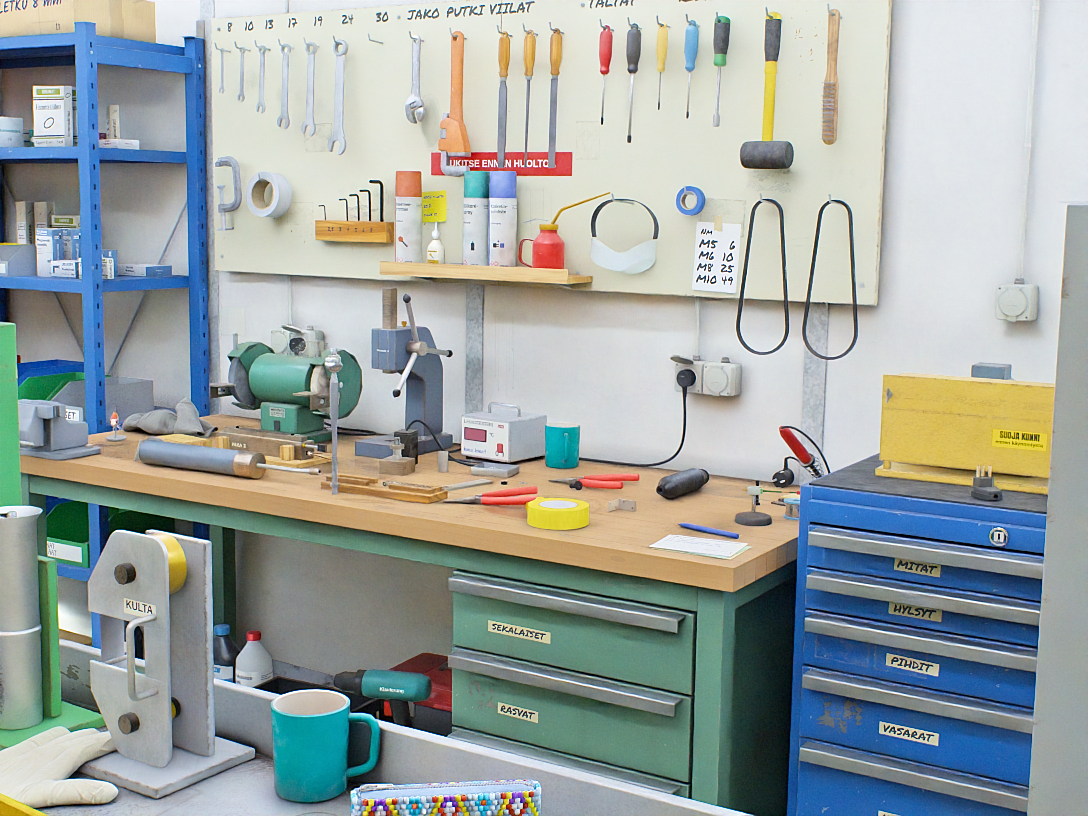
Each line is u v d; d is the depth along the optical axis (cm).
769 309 311.2
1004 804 231.8
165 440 341.5
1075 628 63.6
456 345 356.1
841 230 295.8
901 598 237.2
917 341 294.8
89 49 355.5
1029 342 283.0
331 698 152.9
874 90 289.0
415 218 343.9
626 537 259.2
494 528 264.6
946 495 241.3
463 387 356.4
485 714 273.1
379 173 356.9
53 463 326.2
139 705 152.3
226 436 334.4
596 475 308.0
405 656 375.5
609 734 258.8
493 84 336.5
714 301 317.9
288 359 353.0
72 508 400.3
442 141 338.7
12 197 436.5
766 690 278.4
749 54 302.2
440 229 349.0
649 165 317.4
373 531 278.7
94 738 155.9
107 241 417.7
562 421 342.2
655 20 312.8
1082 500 62.9
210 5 386.3
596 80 322.0
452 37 336.1
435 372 347.0
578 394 339.0
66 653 175.6
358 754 152.3
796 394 310.1
